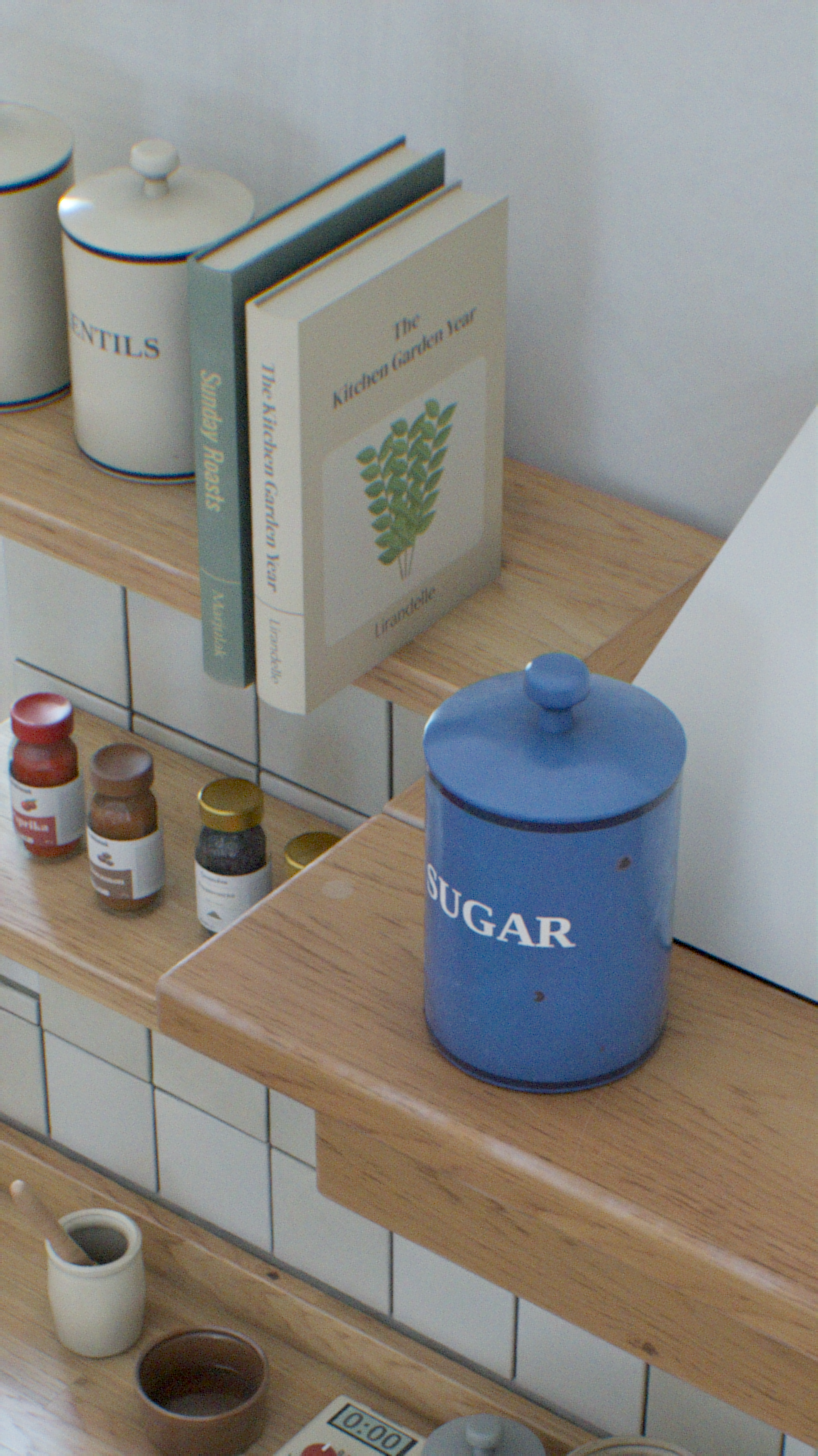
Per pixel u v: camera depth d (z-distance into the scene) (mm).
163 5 1953
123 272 1848
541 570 1865
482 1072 1388
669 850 1344
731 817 1428
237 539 1724
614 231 1844
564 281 1882
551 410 1935
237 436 1688
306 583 1716
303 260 1674
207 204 1864
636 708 1346
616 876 1325
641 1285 1474
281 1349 2498
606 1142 1367
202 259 1651
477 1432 2284
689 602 1406
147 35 1972
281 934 1464
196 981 1441
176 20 1953
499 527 1840
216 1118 2451
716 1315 1455
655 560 1873
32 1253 2571
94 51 2004
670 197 1811
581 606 1839
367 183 1711
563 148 1836
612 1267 1480
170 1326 2515
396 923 1470
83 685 2289
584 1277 1494
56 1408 2453
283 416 1658
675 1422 2315
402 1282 2417
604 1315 1500
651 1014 1387
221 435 1690
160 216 1852
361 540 1740
